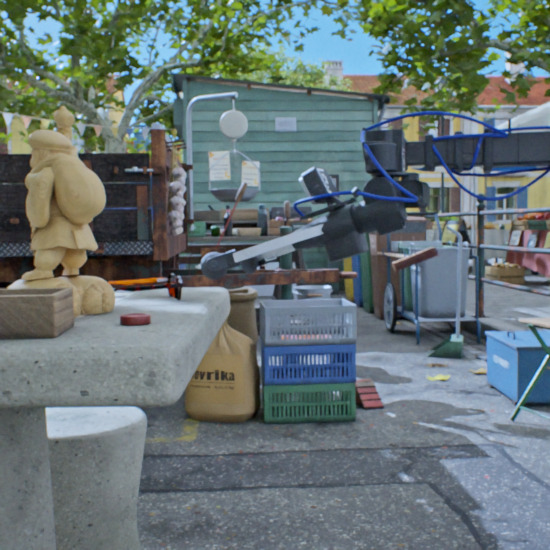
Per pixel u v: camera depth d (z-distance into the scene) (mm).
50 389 696
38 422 1049
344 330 3210
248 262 1196
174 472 2593
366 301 7311
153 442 2961
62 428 1539
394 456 2741
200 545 1994
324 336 3202
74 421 1594
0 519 986
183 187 3350
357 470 2589
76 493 1502
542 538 2010
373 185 1017
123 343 723
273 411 3410
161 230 3061
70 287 853
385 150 1007
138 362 696
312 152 9260
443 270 5314
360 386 3543
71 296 846
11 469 997
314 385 3212
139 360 696
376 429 3108
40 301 759
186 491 2402
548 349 3212
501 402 3551
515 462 2652
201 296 1210
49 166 938
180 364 709
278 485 2449
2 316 756
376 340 5523
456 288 5340
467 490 2381
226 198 4418
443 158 1069
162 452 2827
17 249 3048
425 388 3877
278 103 9191
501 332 3874
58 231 931
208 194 9201
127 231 3049
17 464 1006
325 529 2088
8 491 994
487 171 1066
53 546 1086
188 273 4167
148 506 2279
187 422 3259
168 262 4301
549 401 3450
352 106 9254
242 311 4392
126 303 1111
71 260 979
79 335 781
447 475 2526
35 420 1040
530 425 3139
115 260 3410
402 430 3088
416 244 6048
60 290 852
